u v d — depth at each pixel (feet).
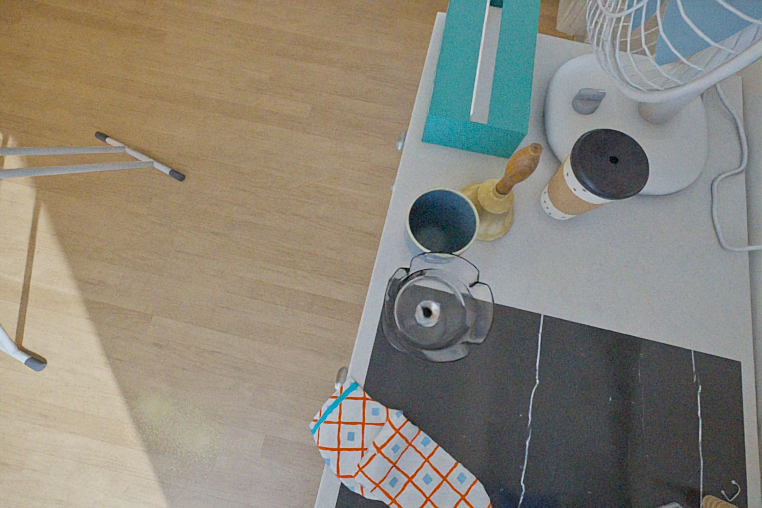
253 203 4.120
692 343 1.417
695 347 1.413
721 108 1.718
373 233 4.073
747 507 1.270
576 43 1.793
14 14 4.701
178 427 3.483
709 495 1.269
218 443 3.458
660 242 1.525
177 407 3.529
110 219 4.013
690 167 1.511
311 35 4.777
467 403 1.328
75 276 3.833
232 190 4.153
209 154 4.265
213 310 3.789
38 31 4.645
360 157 4.319
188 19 4.781
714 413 1.348
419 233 1.470
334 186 4.208
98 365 3.606
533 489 1.260
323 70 4.634
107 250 3.919
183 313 3.770
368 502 1.233
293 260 3.961
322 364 3.686
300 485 3.389
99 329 3.698
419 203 1.289
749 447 1.324
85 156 4.205
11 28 4.642
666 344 1.410
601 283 1.469
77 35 4.651
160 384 3.579
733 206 1.582
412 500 1.232
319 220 4.092
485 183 1.372
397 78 4.639
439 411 1.318
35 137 4.248
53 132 4.273
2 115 4.309
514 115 1.429
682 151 1.513
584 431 1.316
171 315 3.760
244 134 4.351
